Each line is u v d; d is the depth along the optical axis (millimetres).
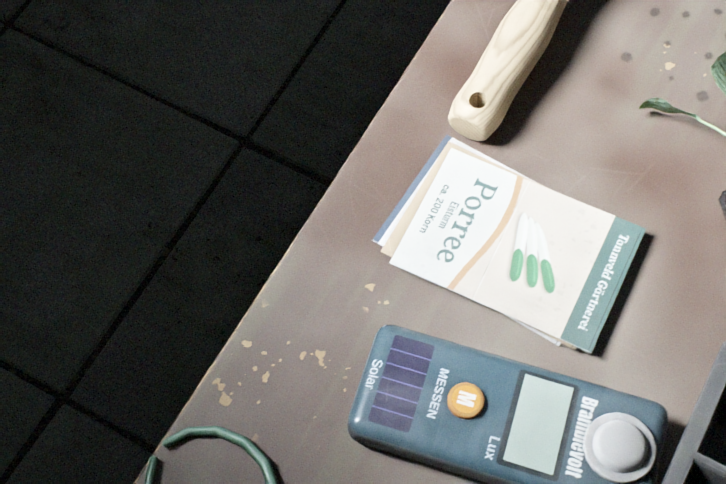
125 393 1443
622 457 549
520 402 570
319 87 1640
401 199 648
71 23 1695
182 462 585
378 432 567
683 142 664
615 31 699
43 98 1639
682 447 528
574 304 611
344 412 595
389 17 1693
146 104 1631
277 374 605
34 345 1472
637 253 633
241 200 1562
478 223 632
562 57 691
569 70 687
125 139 1606
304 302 623
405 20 1691
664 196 648
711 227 639
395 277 629
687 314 617
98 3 1711
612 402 570
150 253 1527
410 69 689
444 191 643
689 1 708
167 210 1555
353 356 609
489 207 636
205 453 587
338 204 649
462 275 619
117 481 1393
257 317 619
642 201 647
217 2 1710
